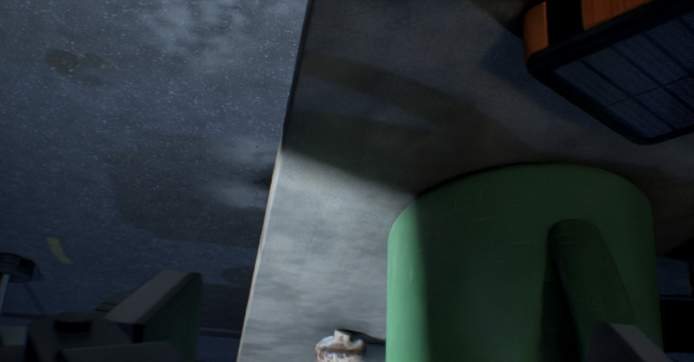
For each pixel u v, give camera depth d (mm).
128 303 125
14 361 107
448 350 381
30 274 3351
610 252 374
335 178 428
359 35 302
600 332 143
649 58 260
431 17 289
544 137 370
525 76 322
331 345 740
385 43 306
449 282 393
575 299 334
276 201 463
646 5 239
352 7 286
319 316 711
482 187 396
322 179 430
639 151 378
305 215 481
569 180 383
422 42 304
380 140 383
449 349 381
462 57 312
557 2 267
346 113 360
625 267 375
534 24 270
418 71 323
